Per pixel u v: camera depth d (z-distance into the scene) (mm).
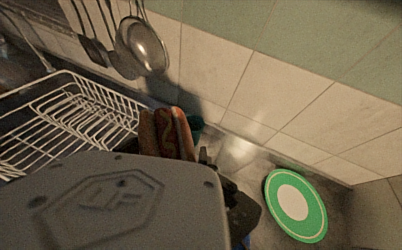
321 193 513
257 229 401
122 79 579
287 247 388
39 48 610
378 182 436
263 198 459
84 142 433
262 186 484
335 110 339
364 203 447
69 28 494
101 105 534
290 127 426
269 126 456
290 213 442
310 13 240
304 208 460
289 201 465
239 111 459
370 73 266
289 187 496
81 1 393
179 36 357
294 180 512
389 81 263
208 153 522
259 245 378
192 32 337
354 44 246
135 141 146
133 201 52
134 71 396
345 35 242
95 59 463
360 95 297
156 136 151
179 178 71
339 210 486
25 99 510
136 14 358
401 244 343
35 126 456
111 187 59
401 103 280
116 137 489
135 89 571
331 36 250
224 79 395
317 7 232
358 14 220
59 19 504
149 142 139
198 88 456
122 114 554
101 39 466
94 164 72
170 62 425
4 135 399
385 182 420
